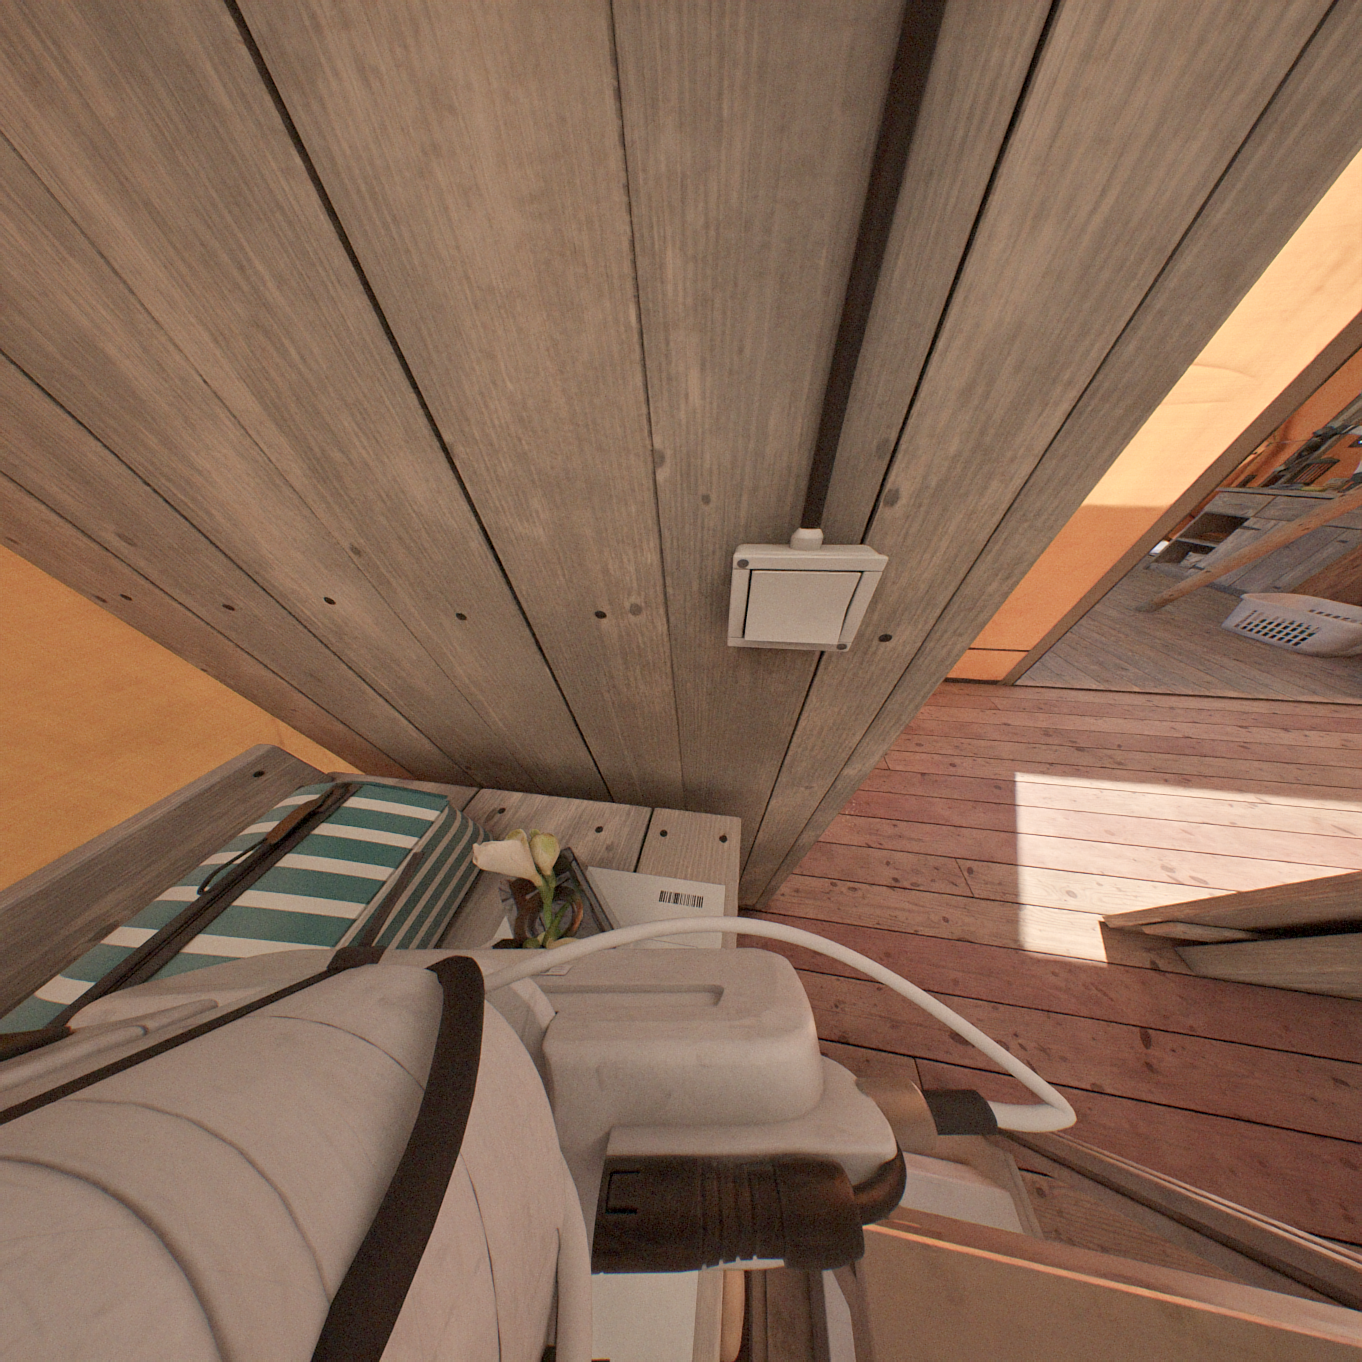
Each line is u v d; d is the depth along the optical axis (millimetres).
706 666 243
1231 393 895
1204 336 105
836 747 295
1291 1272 254
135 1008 81
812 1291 417
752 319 115
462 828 267
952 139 87
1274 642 2019
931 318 110
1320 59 75
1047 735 1423
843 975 780
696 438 143
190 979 100
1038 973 776
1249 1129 593
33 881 225
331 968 64
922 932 847
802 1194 58
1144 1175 337
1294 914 620
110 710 319
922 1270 175
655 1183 59
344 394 148
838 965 795
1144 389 115
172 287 129
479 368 135
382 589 230
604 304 117
